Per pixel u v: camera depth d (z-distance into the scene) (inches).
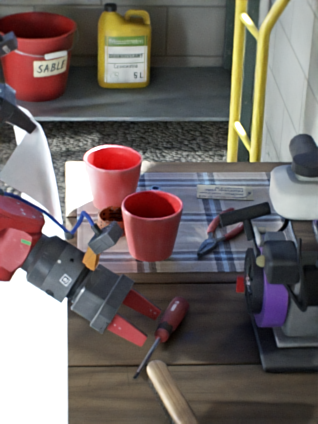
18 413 116.10
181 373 70.58
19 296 134.34
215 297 77.97
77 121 176.40
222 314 76.24
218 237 84.82
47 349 125.59
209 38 178.48
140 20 168.86
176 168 94.25
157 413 67.20
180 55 179.49
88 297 71.36
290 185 70.79
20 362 123.41
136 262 81.43
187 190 90.96
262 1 161.56
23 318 130.51
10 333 127.93
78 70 175.73
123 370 70.64
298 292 70.00
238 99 116.57
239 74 115.26
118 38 166.27
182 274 80.34
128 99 166.98
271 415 67.40
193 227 85.96
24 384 120.17
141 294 74.22
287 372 71.02
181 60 179.89
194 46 178.94
